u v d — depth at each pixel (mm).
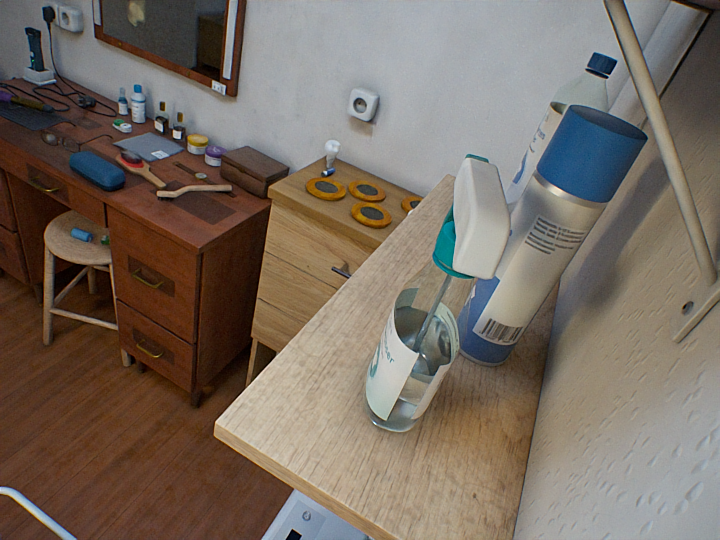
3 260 1611
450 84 1101
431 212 660
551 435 342
